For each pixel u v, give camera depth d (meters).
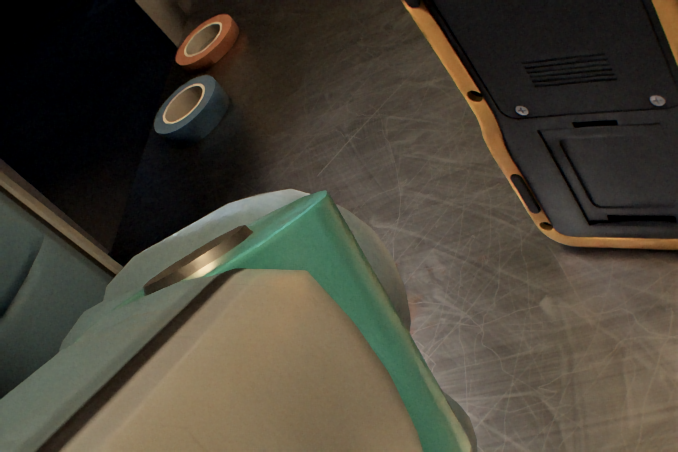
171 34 0.852
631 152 0.308
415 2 0.289
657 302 0.339
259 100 0.633
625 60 0.269
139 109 2.949
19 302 0.056
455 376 0.383
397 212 0.470
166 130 0.654
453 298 0.410
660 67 0.264
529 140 0.329
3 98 4.017
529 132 0.325
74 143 3.131
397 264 0.446
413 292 0.428
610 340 0.344
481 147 0.458
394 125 0.516
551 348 0.360
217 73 0.702
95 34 3.723
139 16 3.511
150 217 0.631
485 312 0.393
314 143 0.557
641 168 0.313
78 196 2.843
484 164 0.449
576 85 0.290
